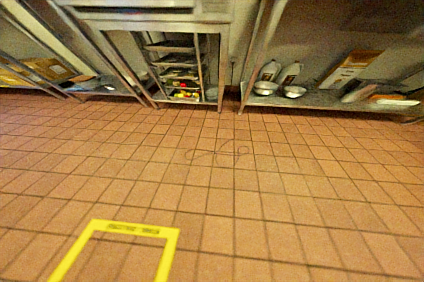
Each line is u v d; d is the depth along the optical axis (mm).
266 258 423
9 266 400
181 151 765
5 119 981
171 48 605
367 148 808
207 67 985
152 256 422
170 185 605
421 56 912
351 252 437
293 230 481
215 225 489
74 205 534
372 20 570
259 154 759
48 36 1013
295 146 812
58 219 496
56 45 1082
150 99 975
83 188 589
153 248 437
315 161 725
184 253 428
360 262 419
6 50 1174
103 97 1286
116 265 405
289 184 619
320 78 1164
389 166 707
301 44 906
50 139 825
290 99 960
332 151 785
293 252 435
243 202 553
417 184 631
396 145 832
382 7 538
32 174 638
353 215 523
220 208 534
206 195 573
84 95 1315
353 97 871
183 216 510
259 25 820
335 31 816
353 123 1015
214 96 963
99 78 1185
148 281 381
